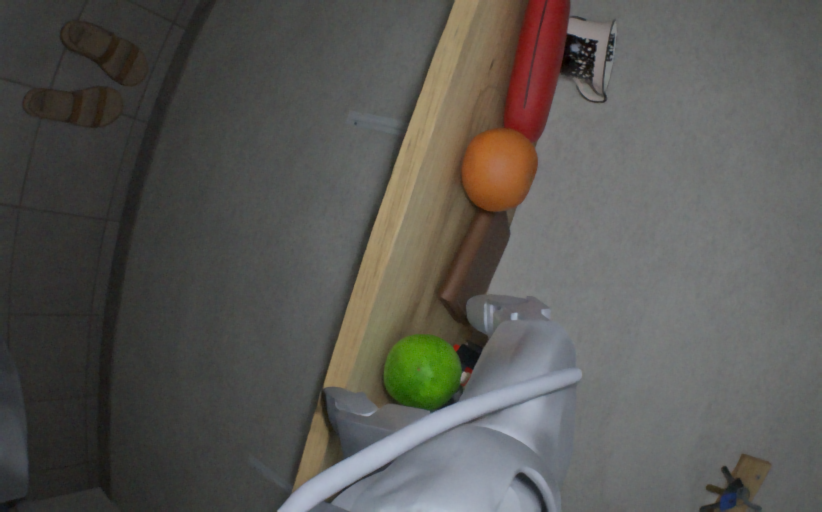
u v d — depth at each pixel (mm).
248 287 690
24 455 212
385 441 113
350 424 174
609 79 435
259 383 669
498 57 319
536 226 509
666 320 435
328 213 632
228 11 800
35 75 565
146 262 835
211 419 718
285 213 667
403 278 299
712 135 420
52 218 715
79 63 651
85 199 785
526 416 135
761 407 368
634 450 433
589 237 481
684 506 393
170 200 809
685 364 420
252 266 689
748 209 398
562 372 142
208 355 726
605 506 438
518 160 293
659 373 432
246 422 678
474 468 104
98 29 656
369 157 611
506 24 312
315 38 677
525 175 298
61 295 779
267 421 658
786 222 373
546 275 499
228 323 706
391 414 178
